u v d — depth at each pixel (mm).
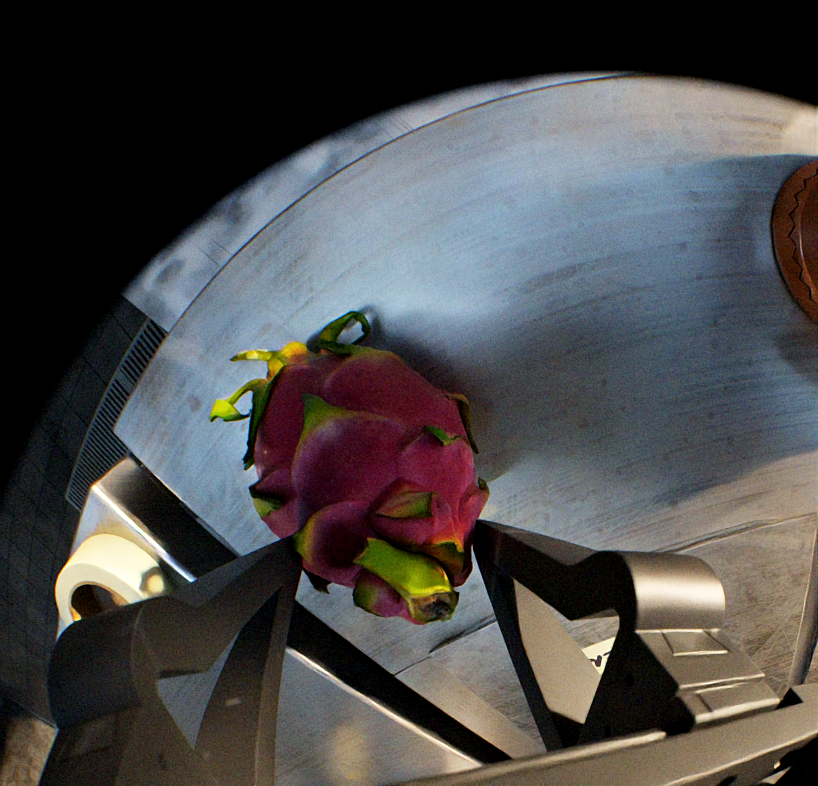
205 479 85
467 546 95
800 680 385
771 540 201
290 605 73
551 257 65
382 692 286
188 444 67
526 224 51
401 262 52
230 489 97
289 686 223
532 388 114
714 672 54
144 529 82
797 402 128
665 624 57
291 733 272
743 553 208
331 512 68
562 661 92
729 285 78
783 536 199
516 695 293
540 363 105
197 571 124
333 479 66
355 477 67
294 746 290
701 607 60
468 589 202
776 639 296
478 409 116
